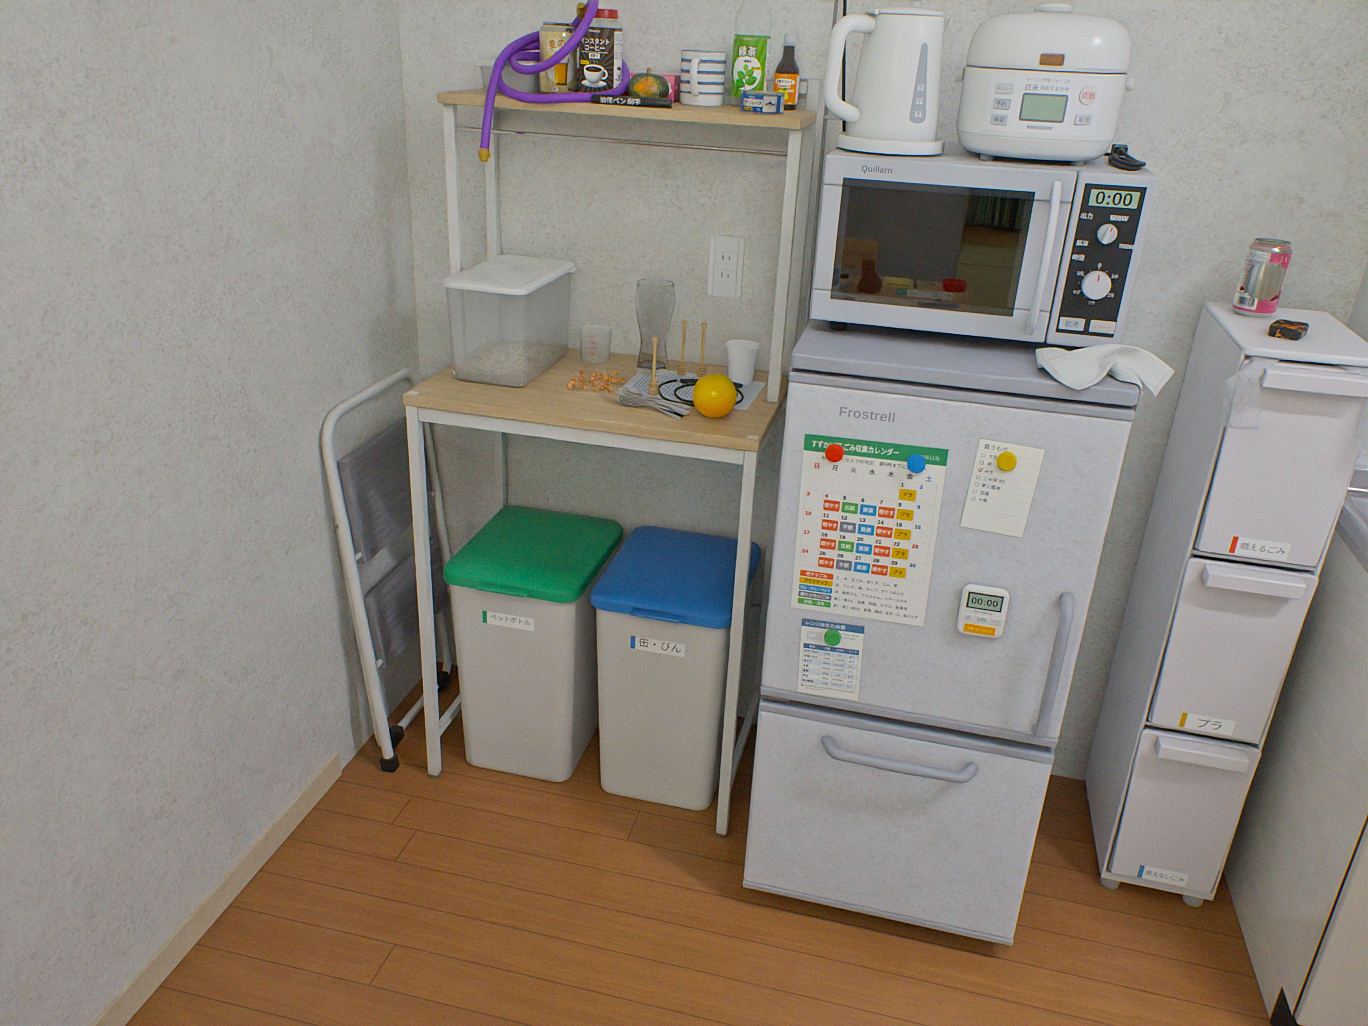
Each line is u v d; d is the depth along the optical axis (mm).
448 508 2519
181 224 1588
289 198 1835
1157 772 1945
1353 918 1634
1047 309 1555
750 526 1881
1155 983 1893
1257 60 1792
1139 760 1944
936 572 1639
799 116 1813
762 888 1965
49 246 1364
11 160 1294
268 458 1880
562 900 1995
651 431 1851
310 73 1846
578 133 2104
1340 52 1762
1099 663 2278
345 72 1948
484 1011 1769
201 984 1795
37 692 1448
